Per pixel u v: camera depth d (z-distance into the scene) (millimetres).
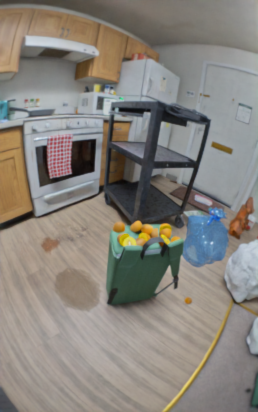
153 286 801
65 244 1200
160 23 979
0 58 556
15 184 1085
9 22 324
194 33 1020
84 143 1604
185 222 1652
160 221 1613
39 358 498
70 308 790
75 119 1164
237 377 405
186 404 336
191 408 306
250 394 254
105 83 1635
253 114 1350
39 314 711
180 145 2303
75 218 1483
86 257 1129
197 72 1567
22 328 608
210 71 1438
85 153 1653
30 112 940
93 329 709
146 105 835
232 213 1983
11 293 763
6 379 317
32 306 739
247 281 809
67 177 1519
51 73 1182
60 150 1154
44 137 996
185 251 1295
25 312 694
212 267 1161
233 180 1919
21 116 1209
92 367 526
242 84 1243
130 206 1411
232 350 576
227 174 1958
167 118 888
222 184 2065
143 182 1038
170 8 611
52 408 270
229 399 287
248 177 1734
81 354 577
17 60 685
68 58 1130
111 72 1380
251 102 1290
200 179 2289
